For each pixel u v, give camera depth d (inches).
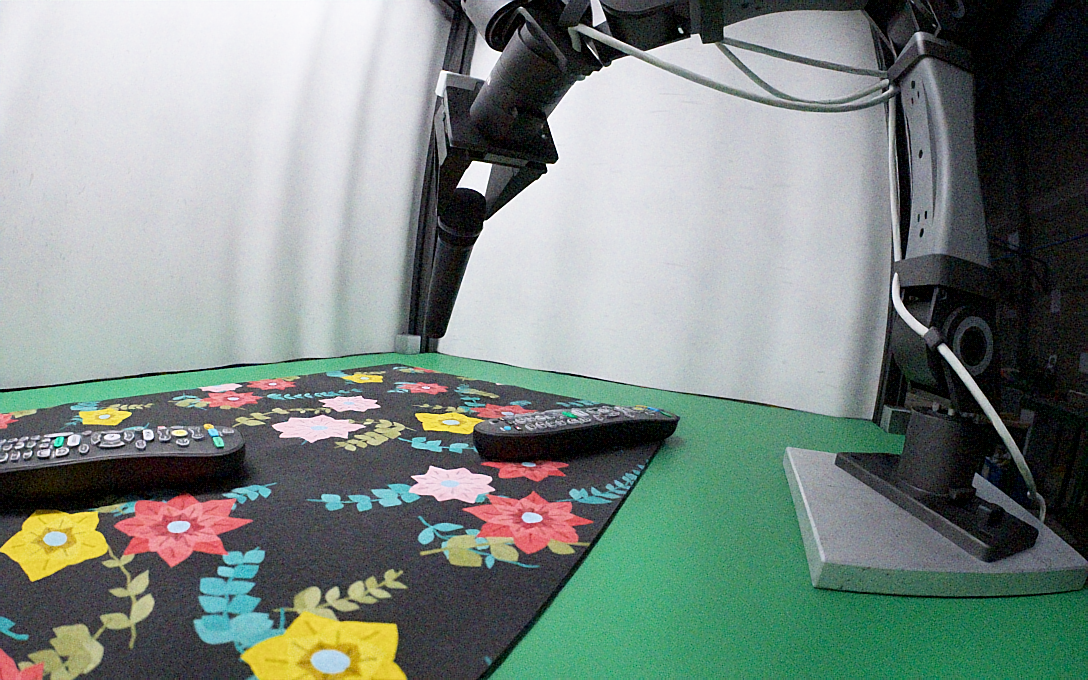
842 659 4.81
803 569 7.71
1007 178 142.25
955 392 7.57
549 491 11.18
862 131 22.00
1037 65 87.08
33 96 7.18
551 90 11.72
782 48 23.95
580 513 10.06
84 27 8.10
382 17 25.87
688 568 8.02
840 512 8.93
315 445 11.95
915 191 9.12
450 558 7.56
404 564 7.12
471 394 21.50
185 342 18.54
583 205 31.11
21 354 9.60
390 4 26.23
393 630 5.35
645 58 9.78
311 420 14.32
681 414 22.11
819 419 22.98
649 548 8.82
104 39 9.53
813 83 23.18
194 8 13.44
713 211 27.20
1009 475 43.37
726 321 27.65
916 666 4.11
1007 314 153.02
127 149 13.26
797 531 9.49
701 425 20.08
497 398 21.28
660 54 27.35
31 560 3.15
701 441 17.39
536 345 32.64
